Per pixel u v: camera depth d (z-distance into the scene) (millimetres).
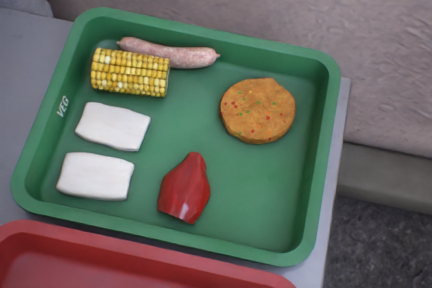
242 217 719
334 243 1180
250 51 786
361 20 929
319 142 724
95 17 789
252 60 796
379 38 954
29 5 915
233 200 728
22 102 778
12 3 897
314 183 701
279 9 944
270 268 698
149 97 785
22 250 684
